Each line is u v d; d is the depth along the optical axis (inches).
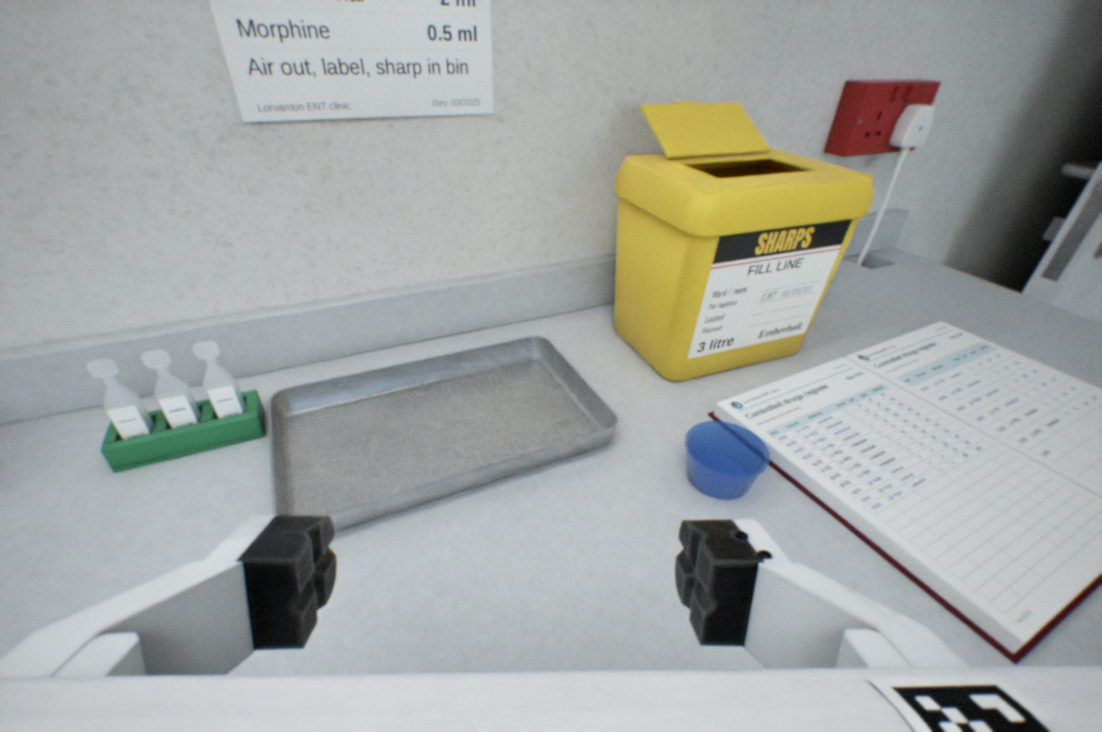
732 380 20.25
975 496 14.65
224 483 15.07
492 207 21.00
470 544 13.56
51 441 16.31
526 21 17.95
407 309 20.89
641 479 15.69
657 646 11.47
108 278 16.64
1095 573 12.65
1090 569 12.74
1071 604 12.52
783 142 25.81
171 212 16.44
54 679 2.02
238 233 17.56
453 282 21.48
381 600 12.19
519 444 16.79
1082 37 31.67
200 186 16.41
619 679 2.12
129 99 14.63
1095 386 20.64
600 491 15.23
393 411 18.00
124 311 17.32
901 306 26.21
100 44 13.82
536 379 19.87
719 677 2.16
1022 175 36.97
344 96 16.72
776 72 23.46
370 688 2.02
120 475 15.21
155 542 13.33
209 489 14.86
